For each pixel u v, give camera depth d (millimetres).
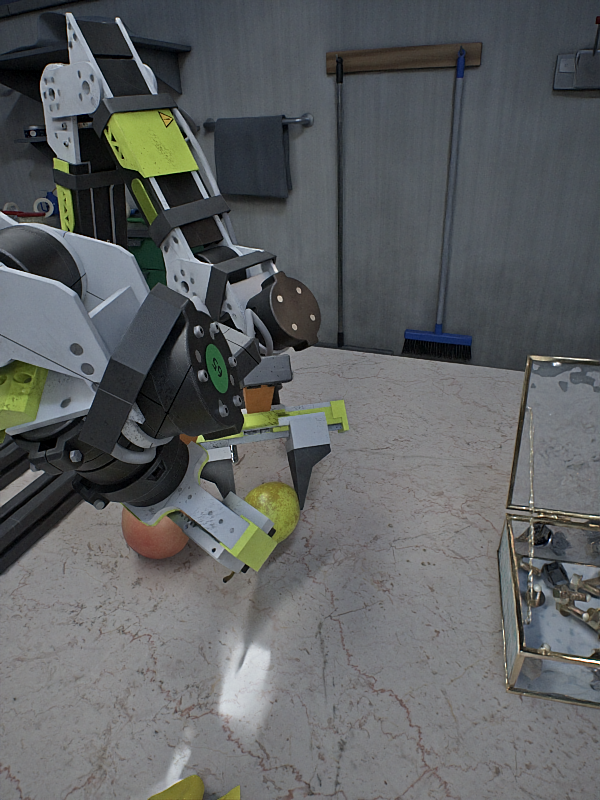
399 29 1927
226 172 2354
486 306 2328
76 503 598
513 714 369
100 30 462
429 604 461
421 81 1989
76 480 304
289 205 2435
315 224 2434
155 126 481
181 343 231
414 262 2352
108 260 265
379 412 764
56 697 392
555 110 1873
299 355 956
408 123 2081
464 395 800
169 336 235
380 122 2117
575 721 361
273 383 420
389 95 2055
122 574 505
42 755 353
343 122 2169
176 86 2306
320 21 2009
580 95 1821
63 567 515
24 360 223
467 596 467
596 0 1666
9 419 245
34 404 250
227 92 2279
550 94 1854
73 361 221
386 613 455
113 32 472
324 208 2382
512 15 1777
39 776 340
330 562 511
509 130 1962
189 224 488
